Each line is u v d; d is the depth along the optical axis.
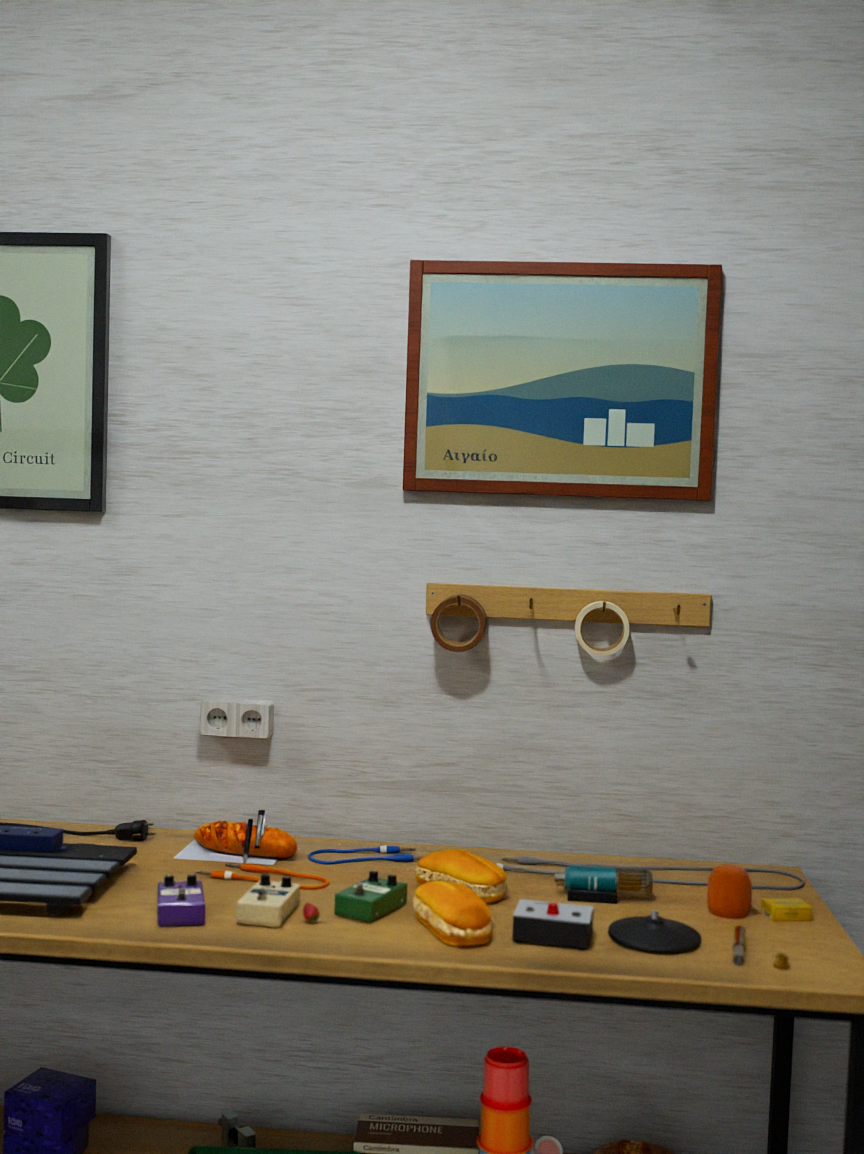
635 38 2.105
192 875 1.802
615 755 2.174
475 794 2.202
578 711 2.176
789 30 2.080
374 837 2.224
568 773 2.183
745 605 2.138
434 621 2.123
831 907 2.152
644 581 2.153
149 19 2.183
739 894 1.835
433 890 1.749
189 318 2.205
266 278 2.188
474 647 2.188
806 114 2.084
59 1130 2.023
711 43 2.093
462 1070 2.231
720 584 2.140
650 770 2.169
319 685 2.218
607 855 2.167
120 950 1.652
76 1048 2.300
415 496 2.183
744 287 2.109
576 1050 2.209
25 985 2.303
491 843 2.204
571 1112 2.216
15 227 2.227
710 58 2.095
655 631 2.155
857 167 2.081
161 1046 2.284
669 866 2.111
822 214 2.091
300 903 1.842
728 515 2.133
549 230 2.136
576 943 1.681
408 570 2.192
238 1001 2.265
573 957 1.655
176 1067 2.283
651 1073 2.198
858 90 2.074
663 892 1.961
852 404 2.103
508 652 2.182
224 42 2.173
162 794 2.258
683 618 2.136
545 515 2.163
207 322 2.203
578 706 2.175
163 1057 2.285
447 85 2.140
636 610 2.143
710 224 2.109
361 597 2.202
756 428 2.120
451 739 2.200
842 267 2.092
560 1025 2.209
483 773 2.198
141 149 2.197
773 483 2.122
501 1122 1.783
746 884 1.842
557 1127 2.220
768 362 2.112
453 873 1.884
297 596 2.214
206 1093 2.280
